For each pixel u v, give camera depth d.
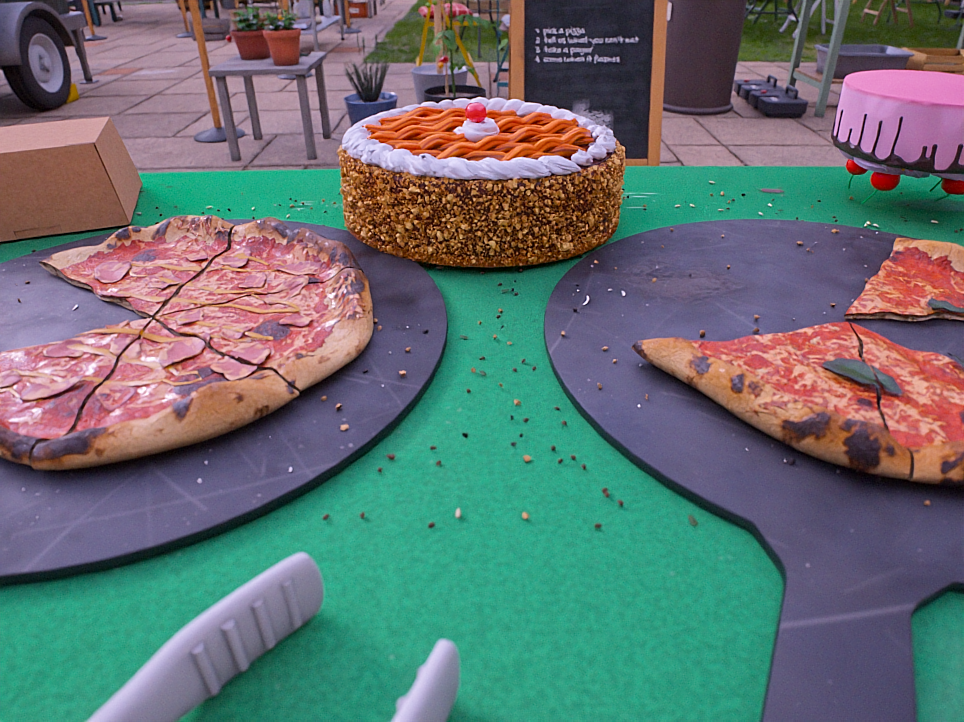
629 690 0.227
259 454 0.320
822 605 0.245
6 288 0.473
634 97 2.386
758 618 0.250
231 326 0.411
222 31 7.124
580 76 2.367
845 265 0.491
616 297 0.451
